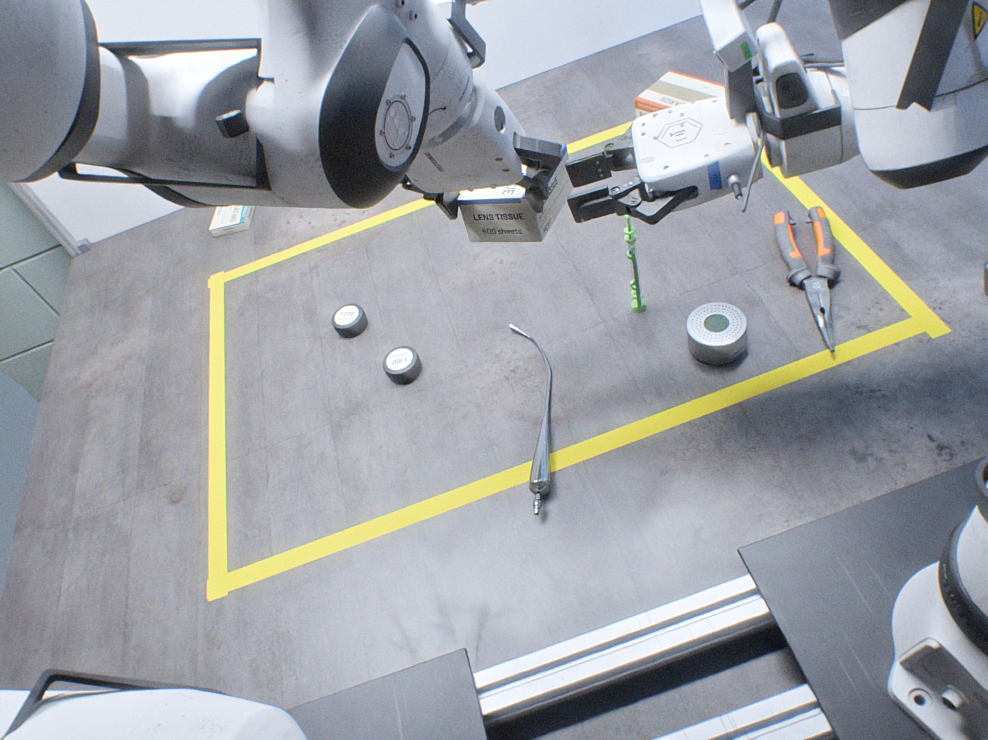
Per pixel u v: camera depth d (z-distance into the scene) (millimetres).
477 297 1034
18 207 1348
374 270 1128
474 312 1016
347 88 379
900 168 523
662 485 782
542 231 705
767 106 617
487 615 740
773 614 628
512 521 800
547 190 673
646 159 643
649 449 814
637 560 737
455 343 988
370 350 1020
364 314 1044
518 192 689
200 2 1139
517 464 844
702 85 1101
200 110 404
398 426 923
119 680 340
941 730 536
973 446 723
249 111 390
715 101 657
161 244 1327
